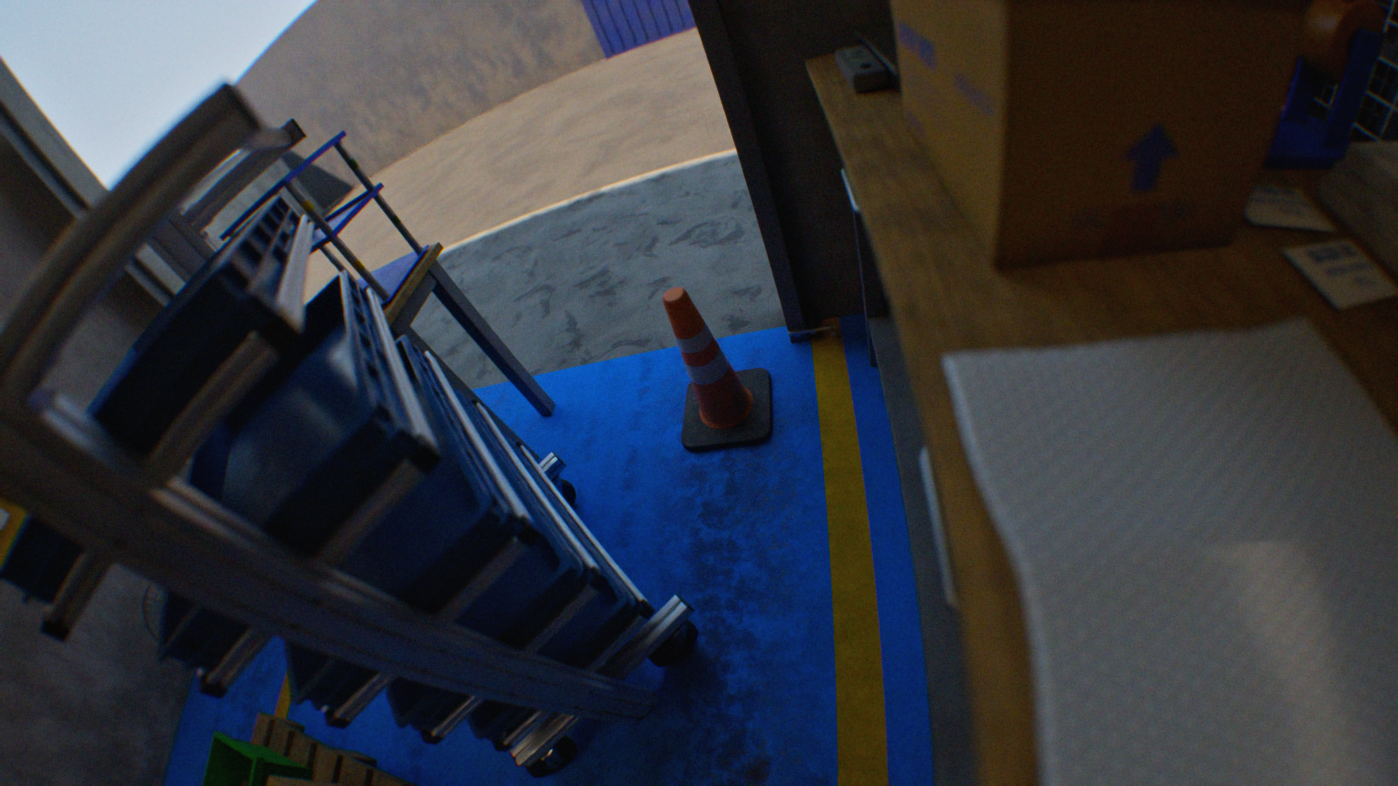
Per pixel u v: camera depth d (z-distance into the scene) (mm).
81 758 827
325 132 7079
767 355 1544
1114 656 172
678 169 2665
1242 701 133
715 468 1347
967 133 314
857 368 1403
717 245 2022
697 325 1157
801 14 846
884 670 909
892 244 394
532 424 1696
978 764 180
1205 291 264
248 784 741
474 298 2493
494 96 6925
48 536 194
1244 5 143
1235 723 129
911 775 766
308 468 492
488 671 569
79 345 1175
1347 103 225
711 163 2583
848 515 1145
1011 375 280
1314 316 216
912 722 828
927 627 764
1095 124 234
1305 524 156
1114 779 142
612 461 1476
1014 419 262
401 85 6577
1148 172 249
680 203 2375
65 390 1108
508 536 566
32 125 712
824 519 1159
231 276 278
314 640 372
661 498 1341
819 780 813
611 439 1532
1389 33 212
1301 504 163
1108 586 190
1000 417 266
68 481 175
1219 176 235
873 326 1214
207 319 257
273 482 509
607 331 1886
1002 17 199
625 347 1789
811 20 855
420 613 489
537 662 669
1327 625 127
